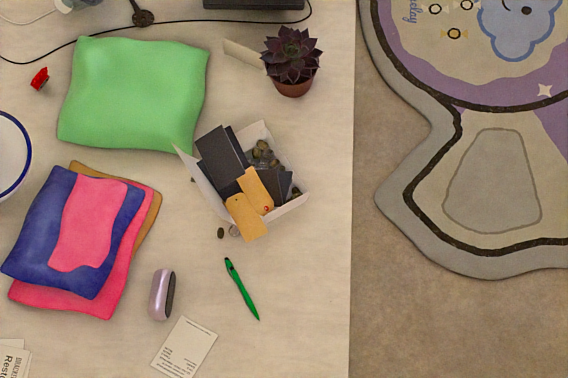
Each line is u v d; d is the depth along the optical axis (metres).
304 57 2.901
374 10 4.078
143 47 2.966
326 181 2.901
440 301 3.749
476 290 3.758
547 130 3.916
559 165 3.875
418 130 3.942
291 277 2.824
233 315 2.797
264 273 2.829
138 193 2.867
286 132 2.946
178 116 2.901
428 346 3.703
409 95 3.970
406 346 3.705
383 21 4.064
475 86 3.975
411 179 3.872
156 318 2.772
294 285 2.817
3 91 3.004
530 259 3.773
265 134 2.922
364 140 3.936
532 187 3.852
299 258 2.839
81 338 2.788
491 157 3.890
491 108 3.947
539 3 4.071
